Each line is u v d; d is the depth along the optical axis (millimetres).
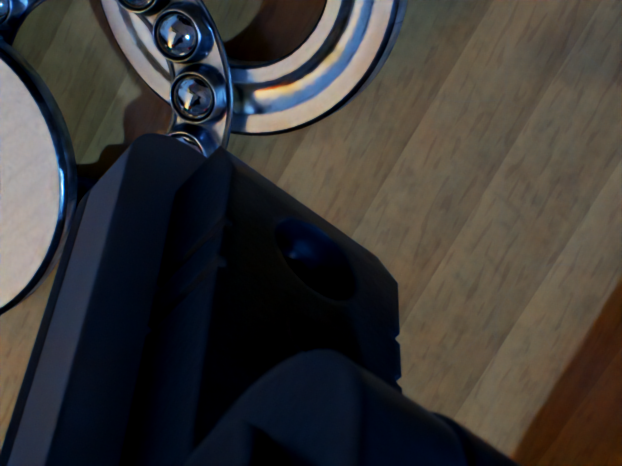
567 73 180
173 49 177
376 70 175
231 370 69
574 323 185
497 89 182
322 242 86
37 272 188
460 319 188
